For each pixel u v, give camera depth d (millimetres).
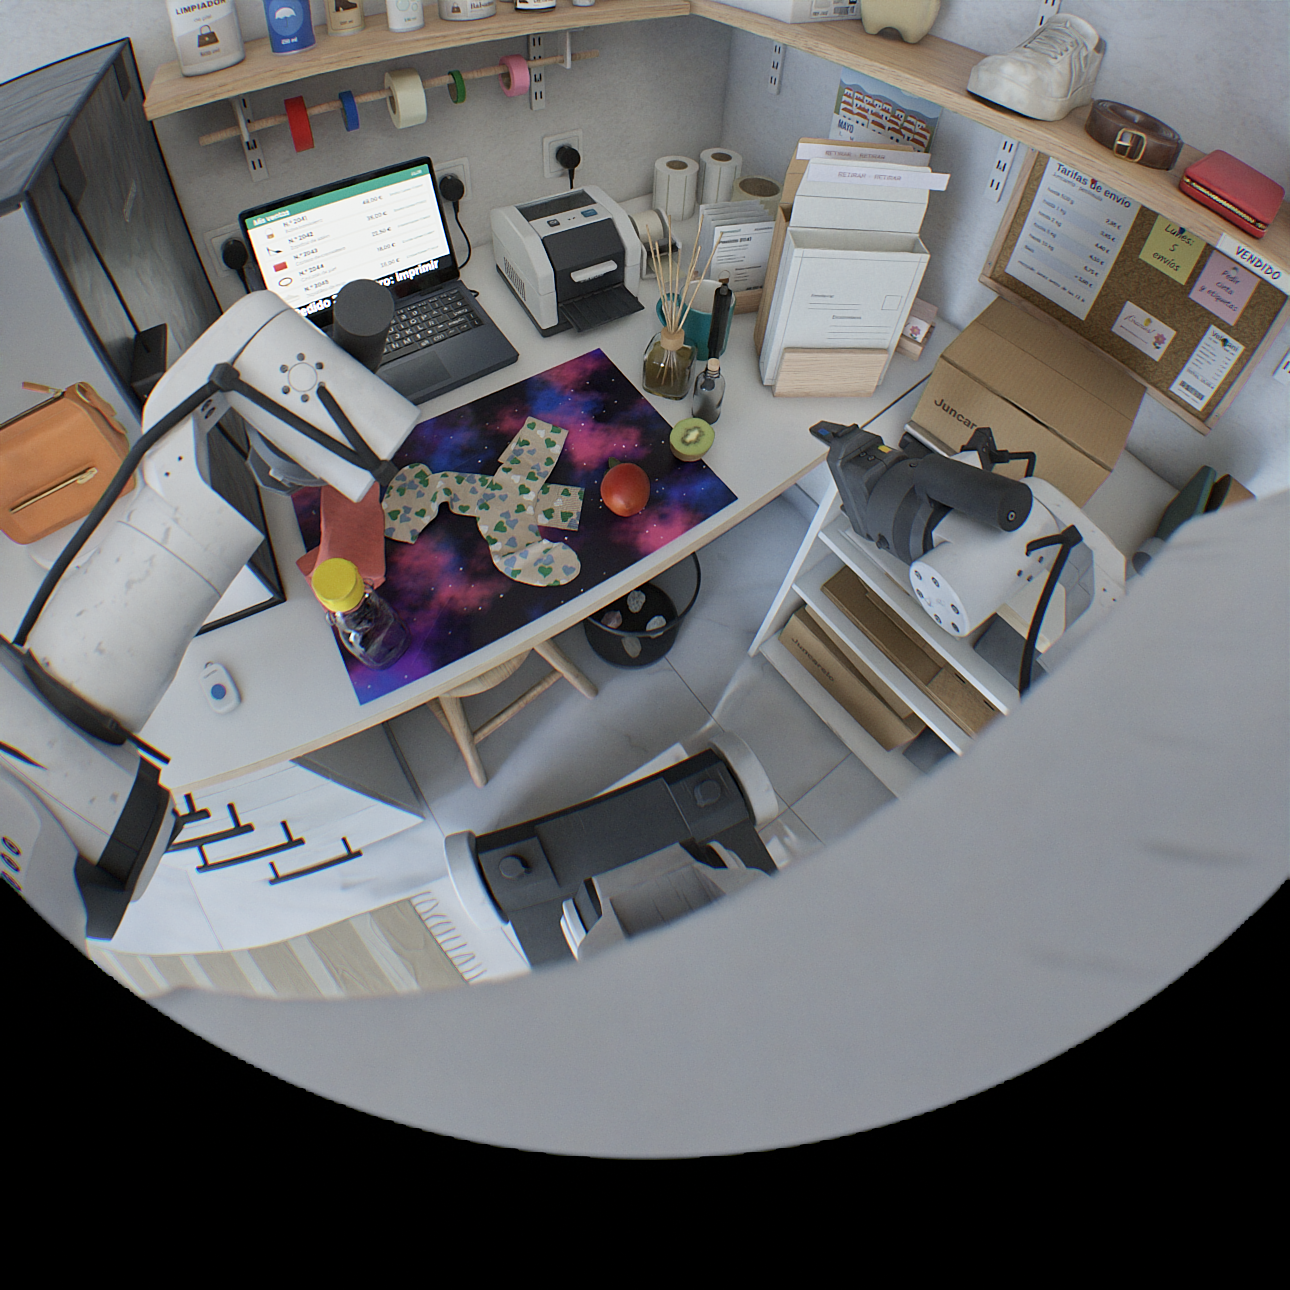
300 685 468
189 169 735
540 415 786
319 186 830
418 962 604
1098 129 512
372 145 900
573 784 964
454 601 567
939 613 362
